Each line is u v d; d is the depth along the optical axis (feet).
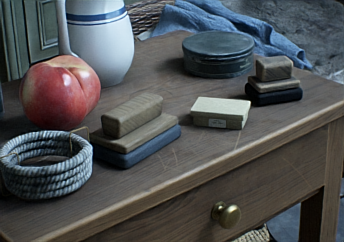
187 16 6.030
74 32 2.930
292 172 2.846
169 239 2.482
